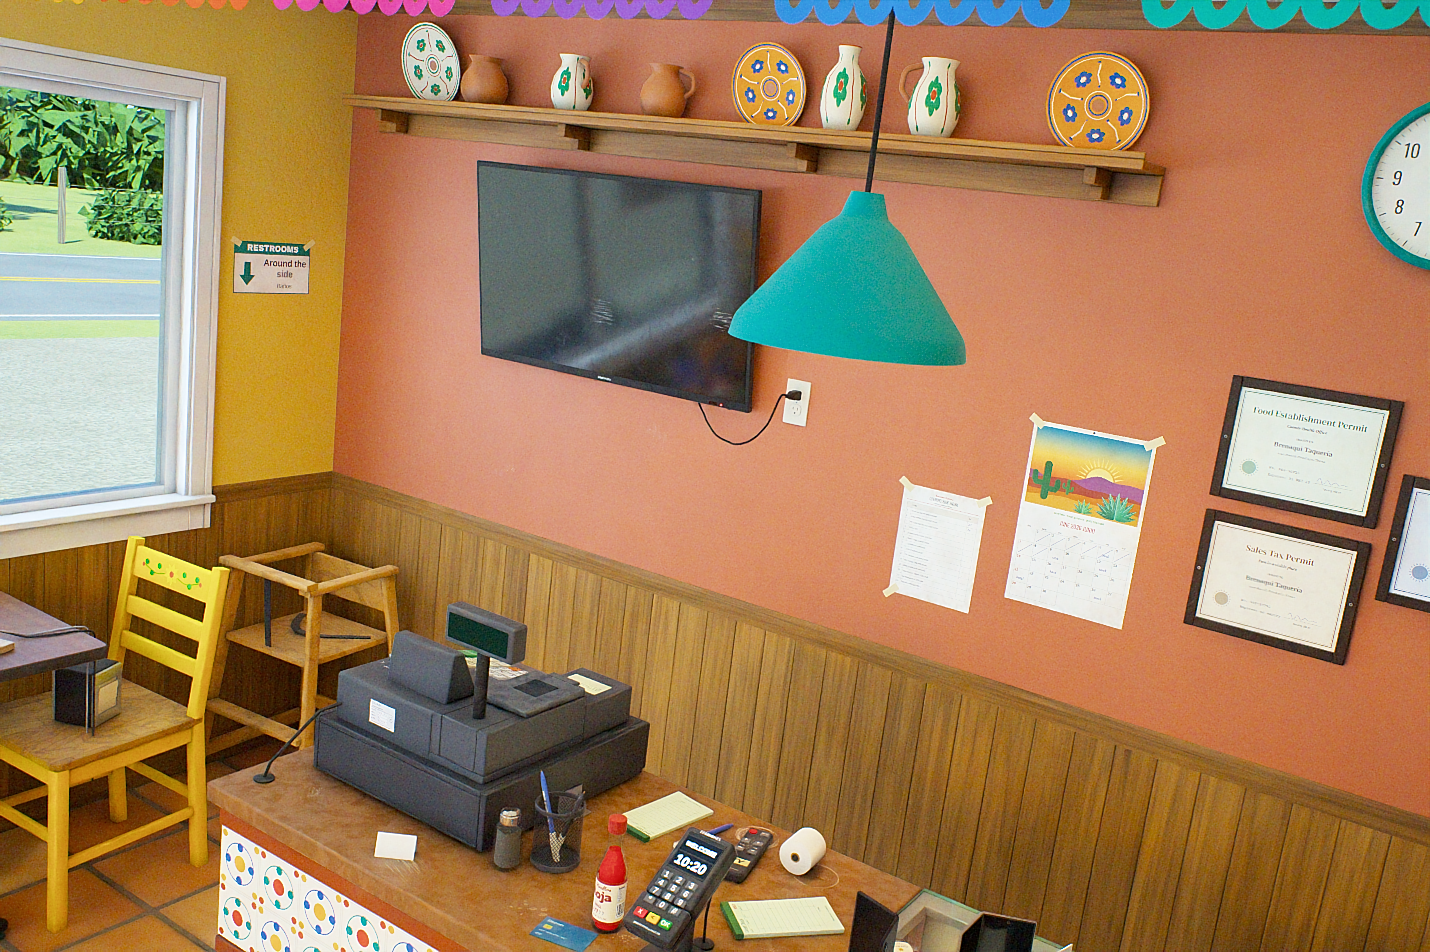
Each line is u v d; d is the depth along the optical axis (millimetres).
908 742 3163
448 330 3920
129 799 3831
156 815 3757
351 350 4182
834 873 2062
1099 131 2725
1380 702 2552
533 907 1860
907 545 3109
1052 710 2938
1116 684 2853
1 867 3400
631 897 1918
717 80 3278
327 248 4089
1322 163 2510
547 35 3578
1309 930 2672
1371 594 2541
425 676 2107
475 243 3818
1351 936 2627
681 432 3460
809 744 3329
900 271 1489
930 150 2791
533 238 3553
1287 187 2550
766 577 3354
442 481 4005
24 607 3244
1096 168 2632
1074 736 2920
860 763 3248
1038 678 2956
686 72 3247
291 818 2029
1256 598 2657
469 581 3980
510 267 3630
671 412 3472
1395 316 2466
